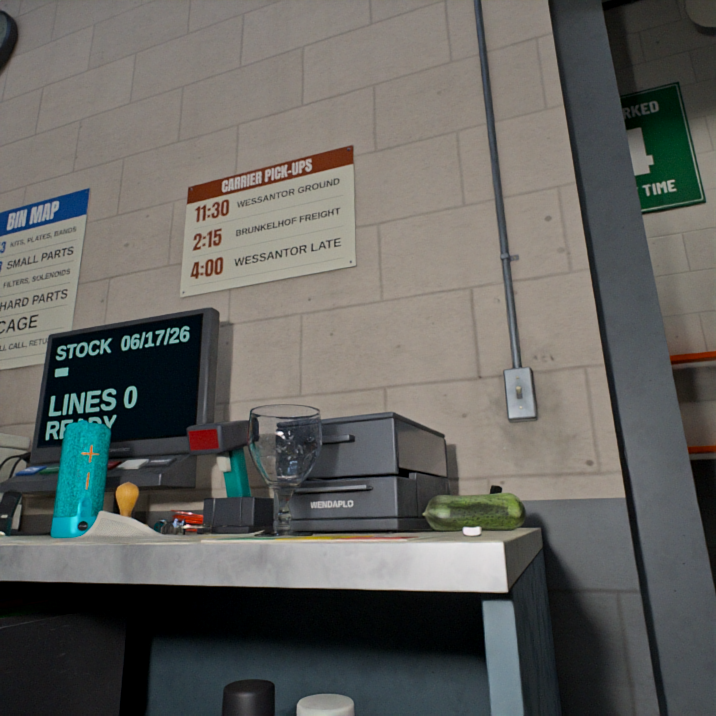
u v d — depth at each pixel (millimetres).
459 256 1242
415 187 1329
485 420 1126
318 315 1328
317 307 1335
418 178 1333
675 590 1085
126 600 1277
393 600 1073
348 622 1091
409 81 1419
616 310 1262
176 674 1187
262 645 1138
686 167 2725
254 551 469
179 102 1702
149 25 1855
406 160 1358
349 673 1065
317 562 448
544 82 1283
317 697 630
